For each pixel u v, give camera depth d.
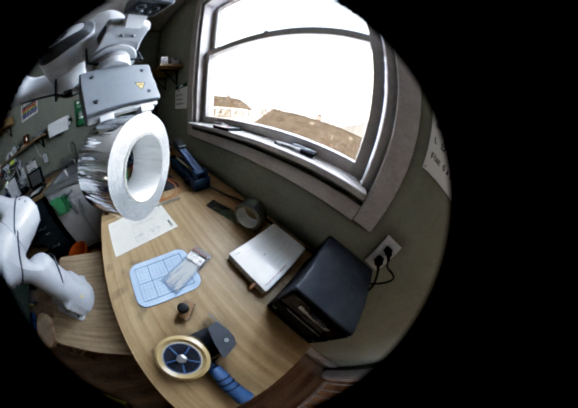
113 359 0.316
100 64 0.077
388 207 0.173
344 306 0.128
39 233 0.541
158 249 0.379
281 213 0.498
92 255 0.391
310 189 0.358
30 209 0.109
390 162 0.142
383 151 0.157
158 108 1.308
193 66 0.554
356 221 0.254
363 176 0.248
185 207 0.543
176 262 0.350
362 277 0.162
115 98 0.114
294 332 0.194
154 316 0.221
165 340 0.151
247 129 0.540
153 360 0.128
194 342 0.156
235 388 0.075
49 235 0.649
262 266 0.328
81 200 0.840
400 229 0.140
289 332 0.197
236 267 0.353
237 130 0.537
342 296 0.145
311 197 0.377
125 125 0.088
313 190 0.351
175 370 0.101
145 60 0.881
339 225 0.314
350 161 0.267
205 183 0.631
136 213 0.134
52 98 0.404
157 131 0.143
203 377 0.112
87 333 0.145
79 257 0.360
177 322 0.220
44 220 0.579
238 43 0.342
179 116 0.925
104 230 0.398
